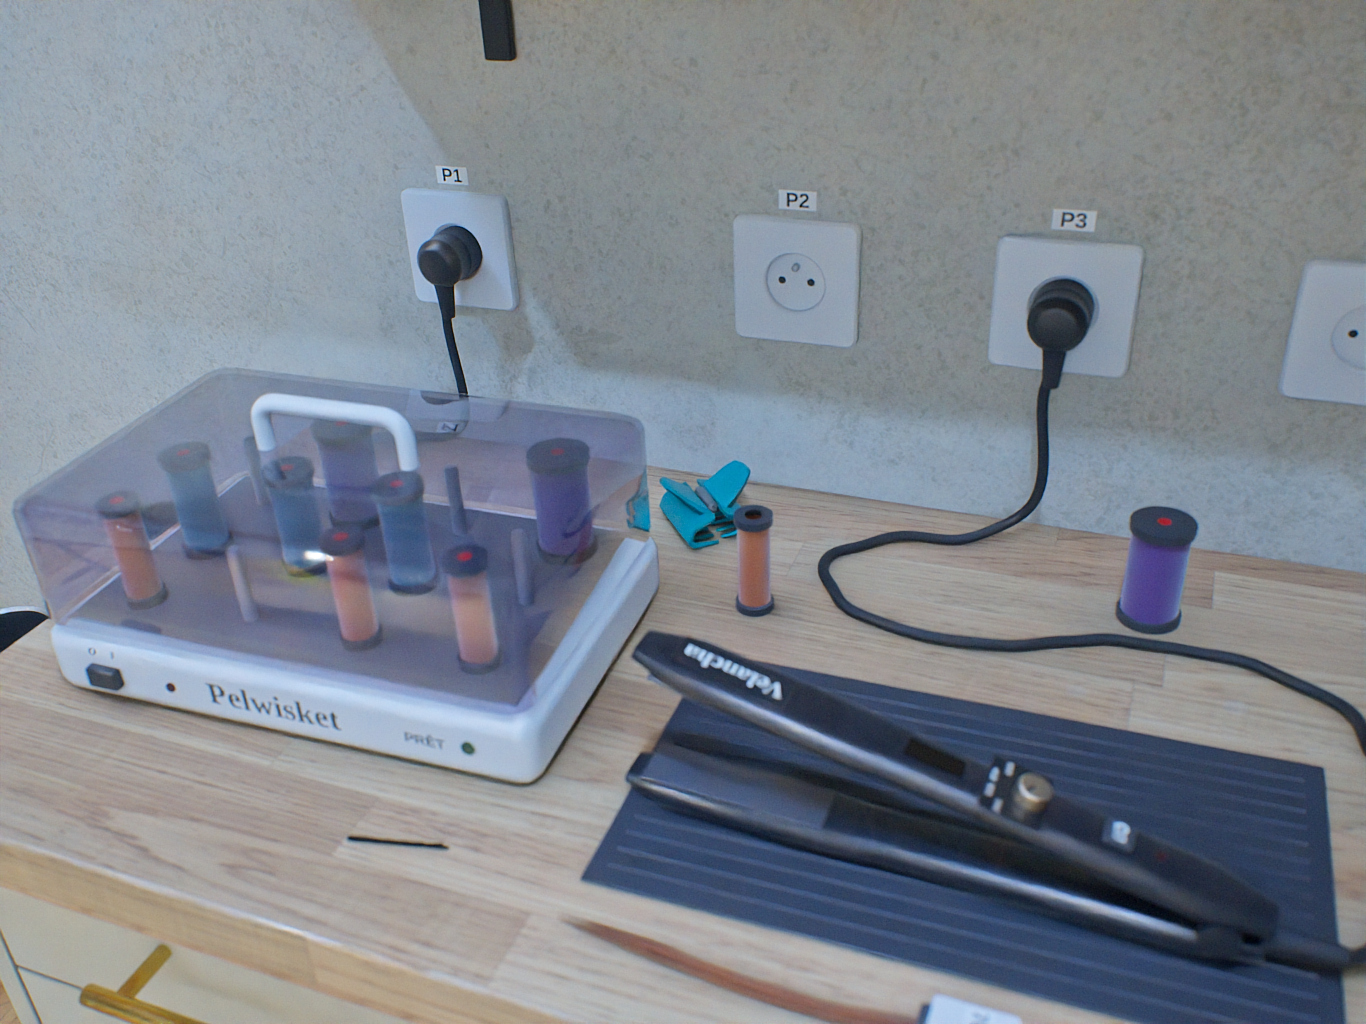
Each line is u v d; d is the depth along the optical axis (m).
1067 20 0.687
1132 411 0.781
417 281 0.921
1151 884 0.521
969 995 0.526
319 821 0.630
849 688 0.696
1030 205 0.742
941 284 0.785
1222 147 0.690
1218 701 0.677
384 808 0.636
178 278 1.014
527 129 0.837
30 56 0.958
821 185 0.782
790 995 0.523
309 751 0.675
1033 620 0.746
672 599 0.781
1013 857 0.565
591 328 0.894
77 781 0.663
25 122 0.992
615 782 0.645
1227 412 0.760
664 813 0.621
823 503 0.872
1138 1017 0.511
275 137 0.913
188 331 1.038
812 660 0.723
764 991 0.526
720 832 0.607
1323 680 0.688
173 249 1.000
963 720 0.669
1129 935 0.538
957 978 0.534
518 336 0.921
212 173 0.950
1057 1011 0.518
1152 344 0.756
